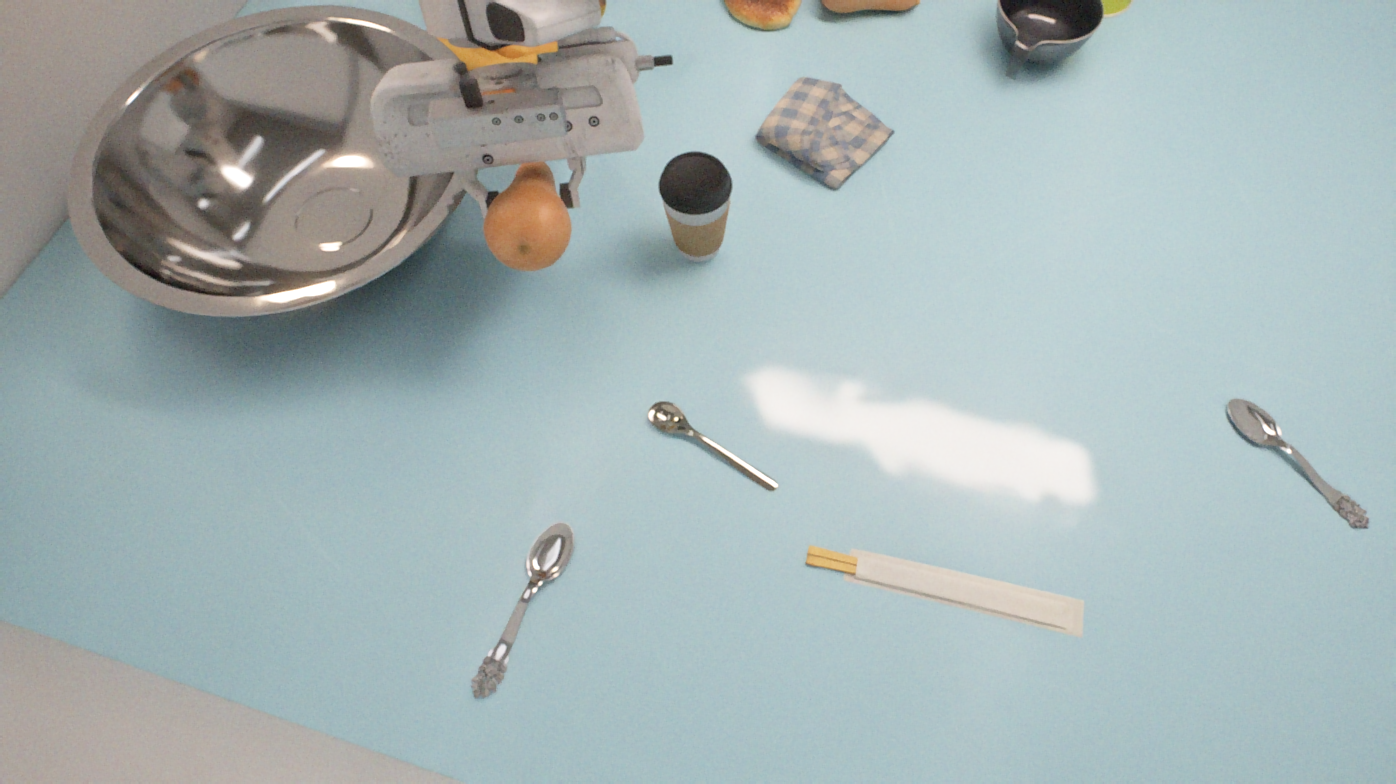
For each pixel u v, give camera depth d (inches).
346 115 33.07
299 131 32.94
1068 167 34.10
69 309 30.21
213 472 27.61
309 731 23.46
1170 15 38.19
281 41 31.49
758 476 27.83
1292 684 25.35
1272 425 28.98
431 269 31.28
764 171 33.68
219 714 20.74
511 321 30.37
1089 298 31.32
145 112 29.72
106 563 26.22
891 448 28.48
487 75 23.68
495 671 24.95
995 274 31.71
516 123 22.16
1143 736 24.61
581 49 23.95
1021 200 33.30
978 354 30.16
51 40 29.54
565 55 23.98
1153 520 27.54
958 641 25.70
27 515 26.85
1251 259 32.27
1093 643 25.76
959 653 25.55
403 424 28.50
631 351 29.92
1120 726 24.72
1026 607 26.04
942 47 36.98
